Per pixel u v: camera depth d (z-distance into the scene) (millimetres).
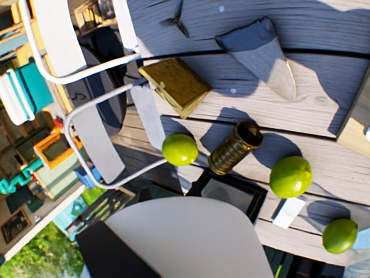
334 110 217
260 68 233
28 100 1188
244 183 373
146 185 2230
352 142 208
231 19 231
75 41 625
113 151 905
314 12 172
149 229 64
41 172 2433
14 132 3490
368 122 184
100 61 932
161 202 77
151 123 926
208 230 64
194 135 386
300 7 178
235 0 213
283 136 281
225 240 61
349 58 176
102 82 974
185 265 51
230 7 222
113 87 971
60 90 2476
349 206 268
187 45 287
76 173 2621
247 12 215
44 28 521
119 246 51
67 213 7293
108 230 64
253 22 199
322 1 160
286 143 284
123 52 1413
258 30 199
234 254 56
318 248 360
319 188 288
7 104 1065
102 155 861
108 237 59
